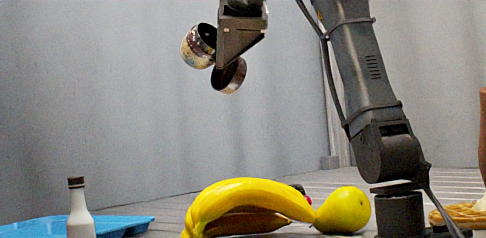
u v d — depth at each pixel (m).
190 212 1.866
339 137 2.837
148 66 2.589
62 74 2.471
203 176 2.659
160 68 2.609
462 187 2.298
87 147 2.492
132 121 2.558
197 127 2.659
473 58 2.580
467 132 2.605
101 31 2.536
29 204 2.406
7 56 2.401
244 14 2.024
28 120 2.424
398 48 2.738
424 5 2.665
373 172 1.650
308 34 2.853
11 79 2.402
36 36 2.450
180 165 2.620
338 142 2.835
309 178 2.681
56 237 2.127
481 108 2.041
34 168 2.425
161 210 2.377
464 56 2.603
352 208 1.855
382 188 1.648
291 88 2.817
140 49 2.582
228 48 2.056
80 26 2.504
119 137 2.541
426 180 1.657
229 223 1.934
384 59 2.771
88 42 2.515
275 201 1.863
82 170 2.480
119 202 2.533
